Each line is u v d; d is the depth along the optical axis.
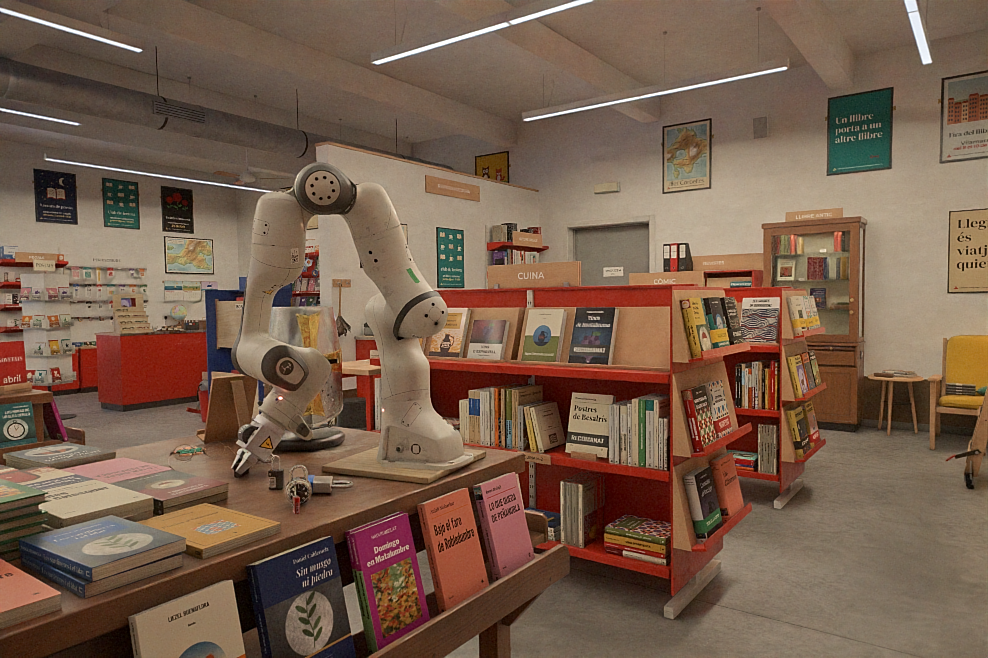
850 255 6.289
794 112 6.883
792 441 4.070
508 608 1.402
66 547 0.974
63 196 10.038
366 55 6.323
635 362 2.886
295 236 1.444
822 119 6.740
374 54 5.034
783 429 4.046
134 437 6.568
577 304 3.206
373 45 6.080
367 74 6.666
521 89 7.392
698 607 2.808
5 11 4.170
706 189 7.419
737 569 3.193
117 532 1.033
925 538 3.587
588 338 3.002
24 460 1.555
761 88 7.053
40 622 0.832
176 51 6.196
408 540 1.288
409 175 6.726
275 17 5.474
